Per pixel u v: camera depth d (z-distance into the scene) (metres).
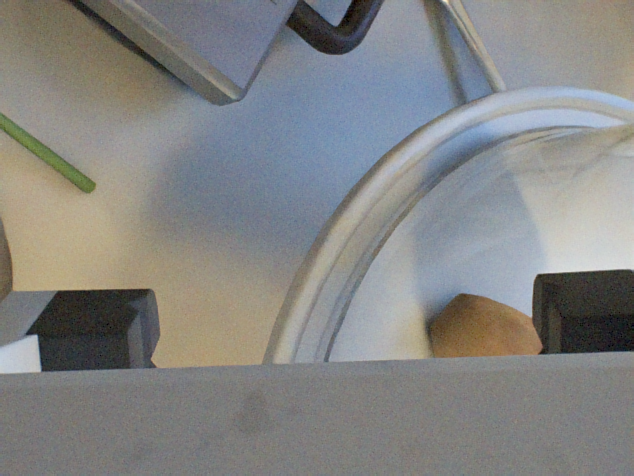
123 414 0.069
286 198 0.506
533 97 0.434
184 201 0.478
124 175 0.463
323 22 0.485
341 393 0.070
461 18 0.556
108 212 0.459
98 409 0.069
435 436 0.064
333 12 0.525
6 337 0.110
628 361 0.074
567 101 0.446
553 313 0.114
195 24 0.445
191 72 0.452
